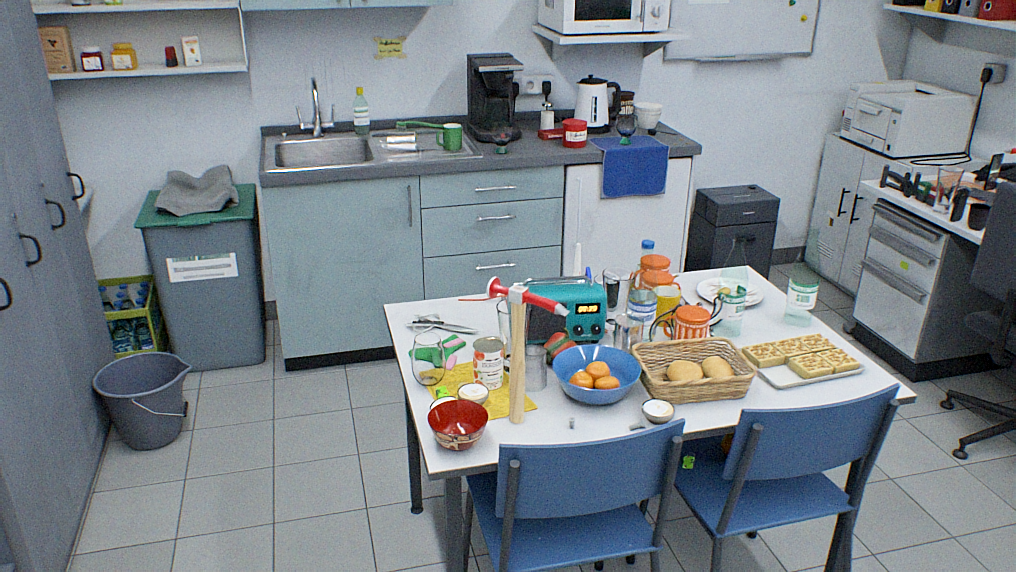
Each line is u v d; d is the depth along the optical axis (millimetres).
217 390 3271
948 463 2860
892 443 2967
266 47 3313
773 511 1961
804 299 2189
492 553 1833
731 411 1855
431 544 2487
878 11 3947
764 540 2509
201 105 3346
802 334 2193
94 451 2754
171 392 2844
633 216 3424
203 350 3359
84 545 2470
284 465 2835
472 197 3204
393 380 3349
